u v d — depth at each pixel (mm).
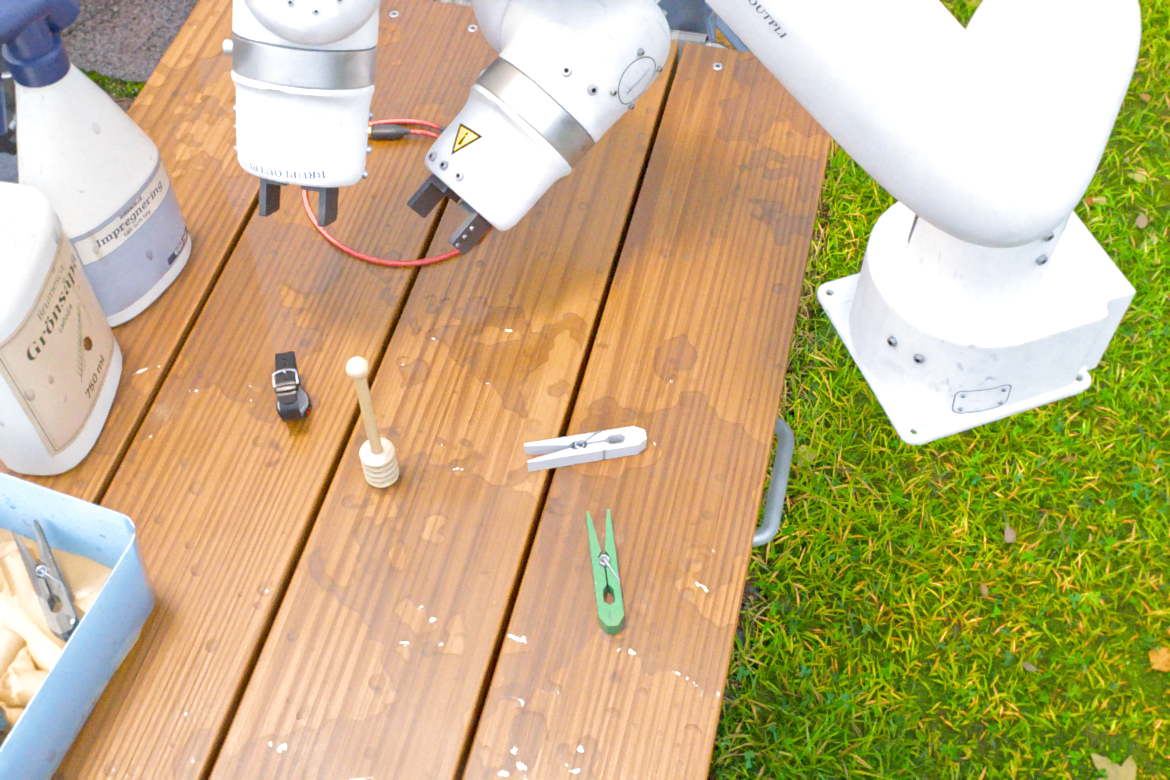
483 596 739
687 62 995
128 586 687
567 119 763
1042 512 1661
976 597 1592
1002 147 549
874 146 568
